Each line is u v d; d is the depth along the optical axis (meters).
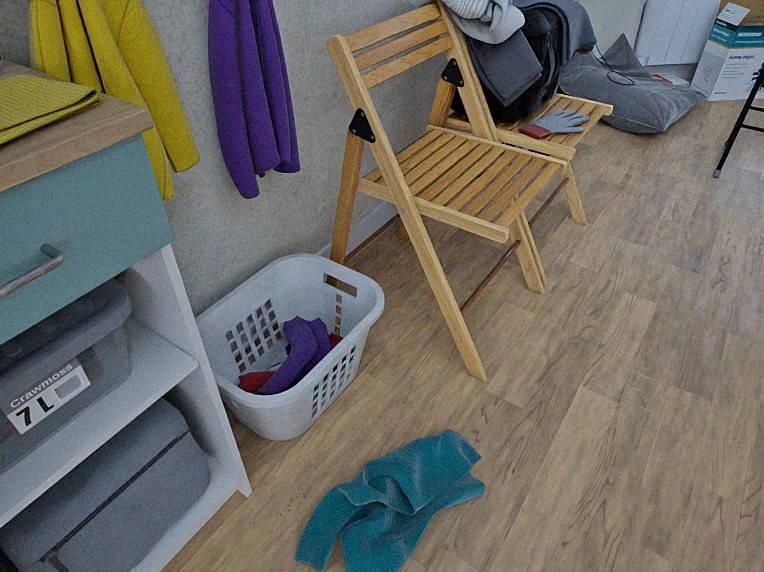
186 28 0.928
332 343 1.313
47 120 0.496
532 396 1.303
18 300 0.511
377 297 1.219
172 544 0.942
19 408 0.626
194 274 1.177
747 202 2.020
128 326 0.859
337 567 0.992
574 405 1.281
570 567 0.989
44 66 0.669
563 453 1.179
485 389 1.321
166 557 0.931
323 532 1.002
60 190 0.505
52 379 0.649
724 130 2.545
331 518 1.015
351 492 0.991
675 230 1.869
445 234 1.850
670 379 1.342
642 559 0.999
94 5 0.685
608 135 2.492
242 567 0.992
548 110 1.735
